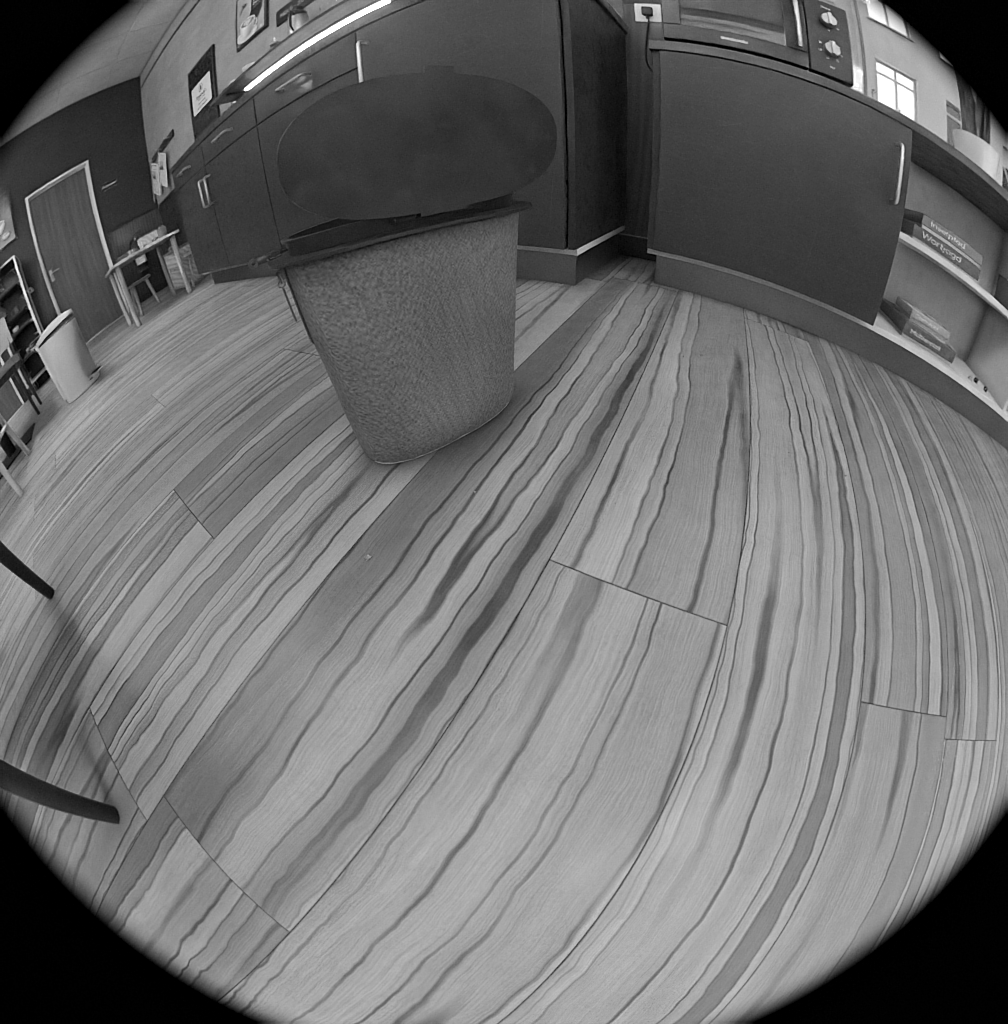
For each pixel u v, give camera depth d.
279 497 0.451
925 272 0.536
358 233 0.268
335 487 0.458
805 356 0.676
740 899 0.112
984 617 0.195
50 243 1.163
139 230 2.141
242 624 0.324
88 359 0.949
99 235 1.727
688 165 0.608
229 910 0.091
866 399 0.563
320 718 0.264
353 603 0.348
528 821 0.205
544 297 0.858
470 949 0.112
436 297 0.342
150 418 0.650
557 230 0.749
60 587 0.315
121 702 0.225
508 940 0.120
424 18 0.397
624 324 0.743
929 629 0.231
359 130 0.183
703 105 0.472
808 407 0.539
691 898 0.129
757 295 0.807
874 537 0.343
